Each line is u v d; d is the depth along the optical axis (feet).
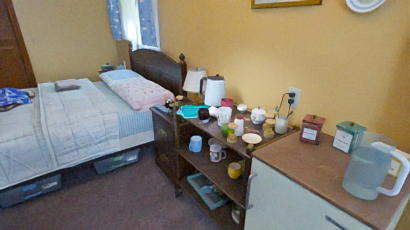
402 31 2.727
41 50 10.606
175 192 5.912
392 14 2.766
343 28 3.238
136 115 6.662
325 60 3.547
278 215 2.885
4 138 4.939
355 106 3.347
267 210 3.035
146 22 7.120
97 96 7.111
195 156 5.068
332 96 3.588
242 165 4.487
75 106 6.364
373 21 2.936
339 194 2.290
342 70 3.379
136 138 6.917
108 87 8.849
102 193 6.071
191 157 5.028
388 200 2.218
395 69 2.865
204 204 5.012
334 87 3.530
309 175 2.574
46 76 11.055
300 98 4.058
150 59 8.658
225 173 4.505
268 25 4.250
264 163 2.868
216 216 4.703
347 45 3.247
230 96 5.624
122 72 9.148
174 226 5.110
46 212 5.450
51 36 10.661
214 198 5.151
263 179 2.959
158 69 8.352
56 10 10.459
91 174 6.822
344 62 3.331
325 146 3.192
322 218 2.360
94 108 6.120
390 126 3.049
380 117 3.120
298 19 3.749
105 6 11.604
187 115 4.613
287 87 4.226
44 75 10.992
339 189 2.360
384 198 2.243
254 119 4.280
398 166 2.501
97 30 11.739
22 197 5.536
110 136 6.093
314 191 2.357
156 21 7.843
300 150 3.083
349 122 3.119
